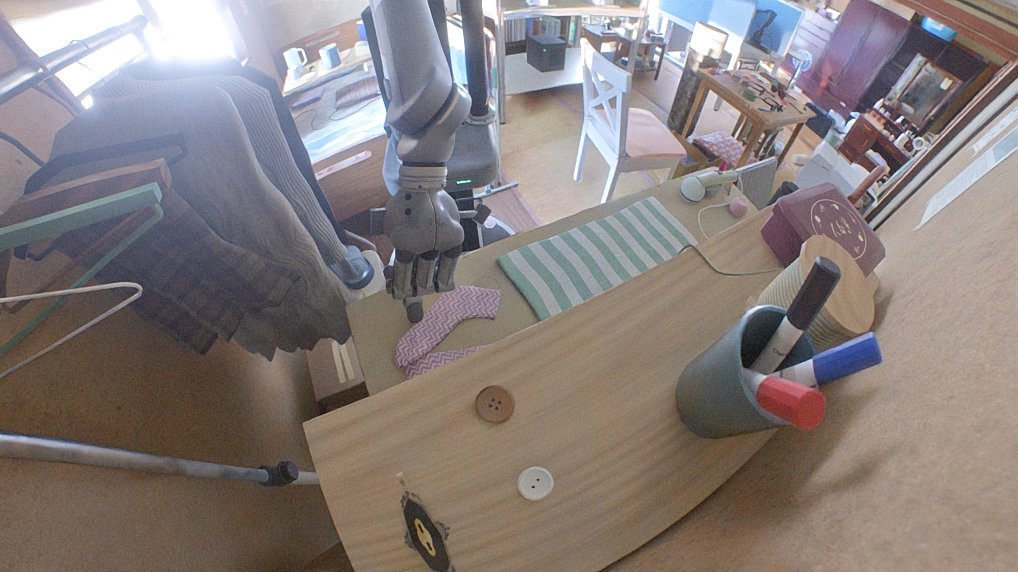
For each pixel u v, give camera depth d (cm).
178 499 35.6
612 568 16.1
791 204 25.1
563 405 21.8
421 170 35.9
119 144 17.4
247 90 33.7
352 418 21.2
